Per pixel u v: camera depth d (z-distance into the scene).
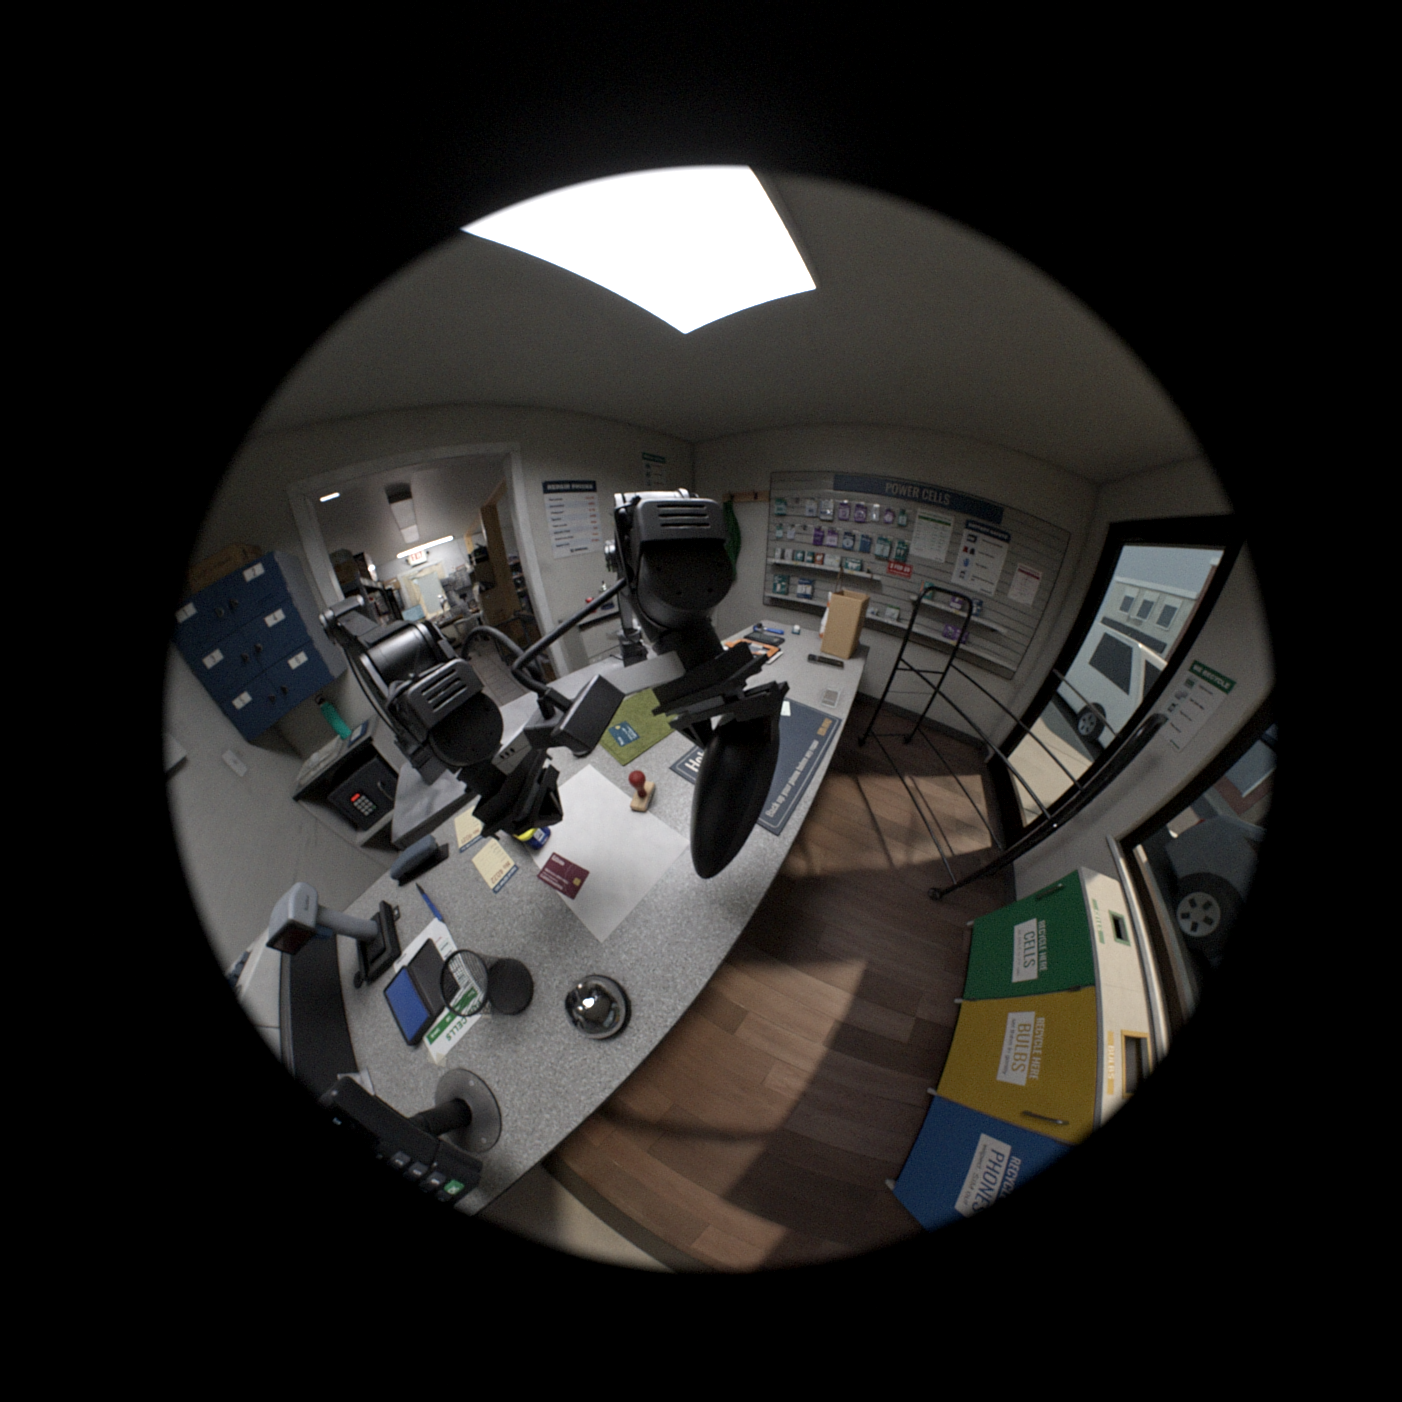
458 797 0.463
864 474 1.254
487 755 0.147
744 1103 0.337
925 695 1.922
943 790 1.465
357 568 0.750
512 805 0.182
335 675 0.410
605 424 1.072
